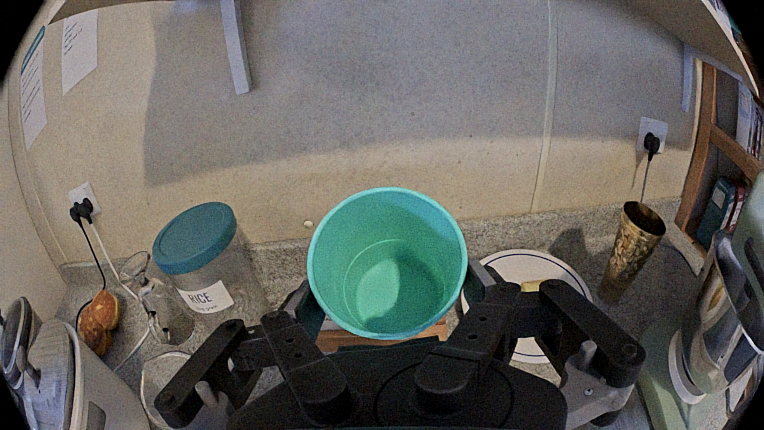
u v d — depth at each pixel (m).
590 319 0.070
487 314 0.080
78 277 0.465
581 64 0.317
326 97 0.345
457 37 0.306
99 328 0.333
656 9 0.165
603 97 0.347
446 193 0.443
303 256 0.463
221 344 0.089
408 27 0.297
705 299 0.155
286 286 0.482
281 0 0.259
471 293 0.131
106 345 0.333
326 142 0.381
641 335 0.285
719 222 0.348
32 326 0.162
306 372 0.062
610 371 0.050
